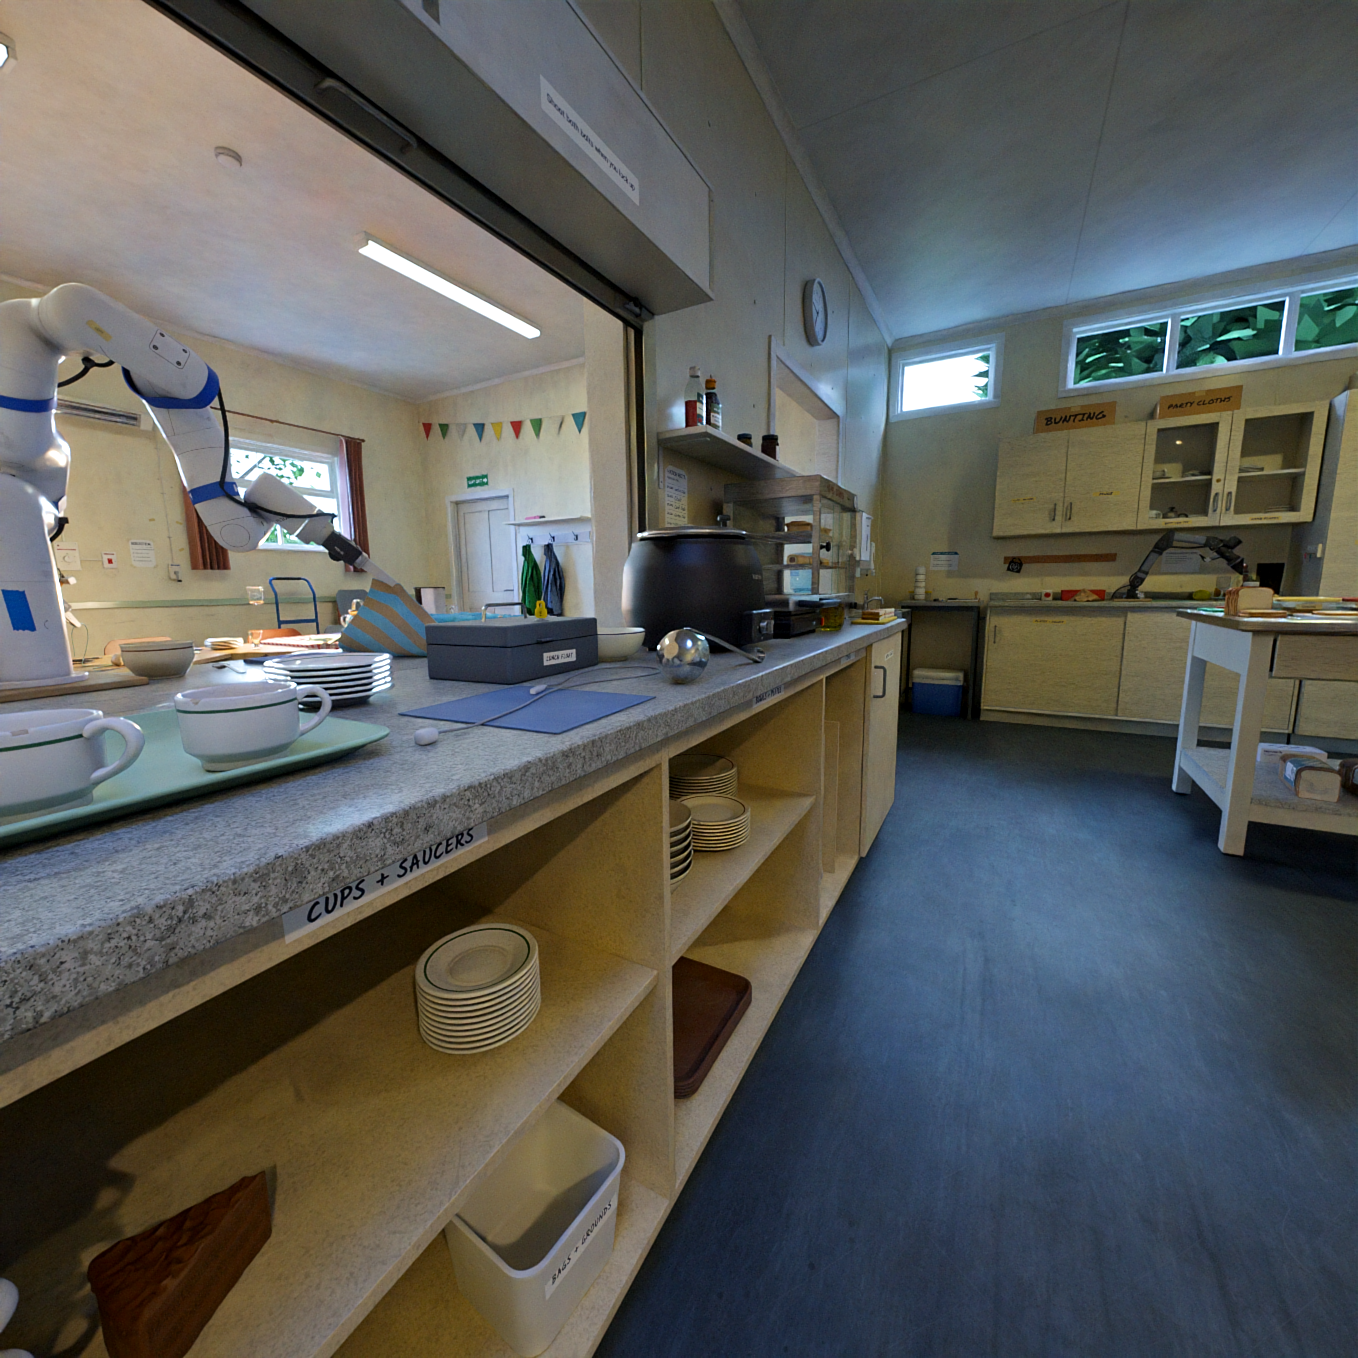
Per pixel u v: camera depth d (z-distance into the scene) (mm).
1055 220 3199
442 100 908
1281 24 2082
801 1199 1005
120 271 3950
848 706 1959
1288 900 1914
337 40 807
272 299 4357
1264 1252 917
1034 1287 875
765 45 2137
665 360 1817
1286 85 2340
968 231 3289
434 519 6863
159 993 321
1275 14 2045
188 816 391
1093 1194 1007
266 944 368
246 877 319
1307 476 3499
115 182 3093
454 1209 533
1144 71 2267
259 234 3560
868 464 4395
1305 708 3511
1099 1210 981
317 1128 601
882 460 4844
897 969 1599
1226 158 2743
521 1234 844
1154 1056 1296
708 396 1837
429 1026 682
